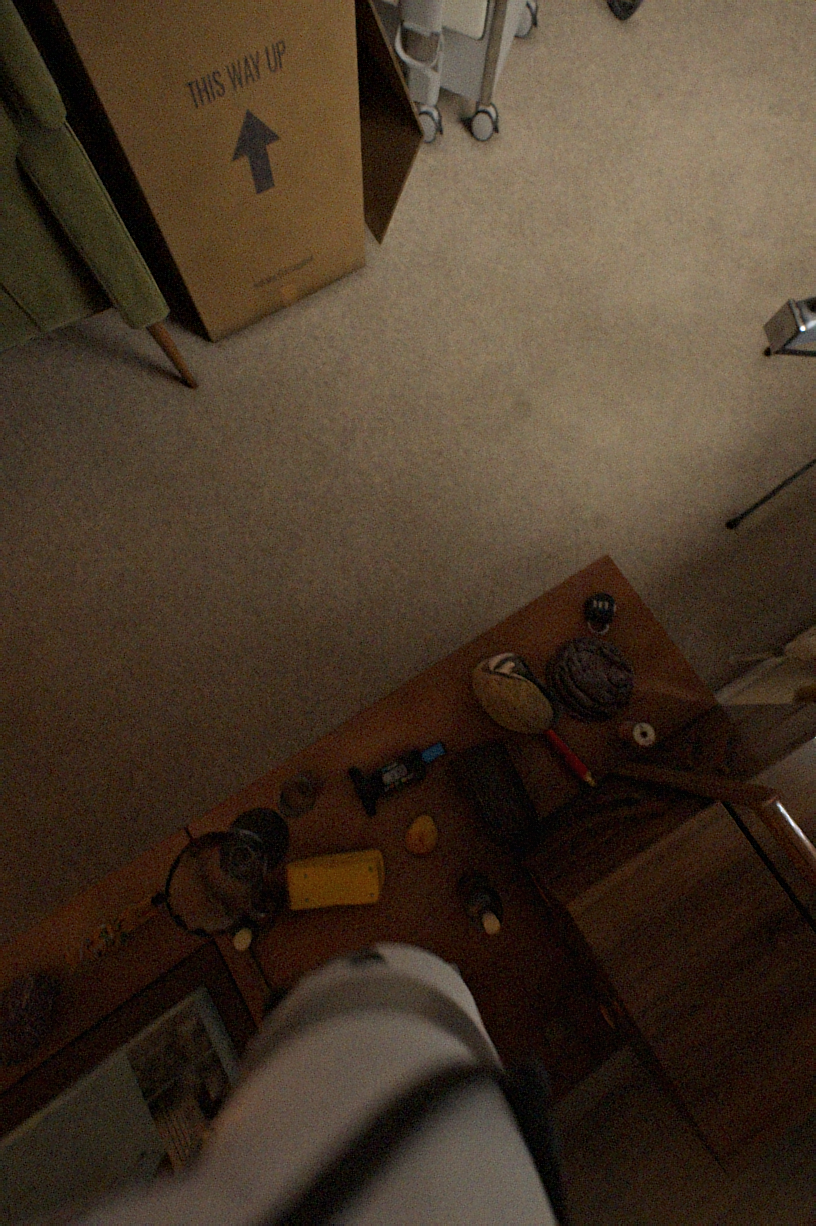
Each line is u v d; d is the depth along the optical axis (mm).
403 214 1654
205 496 1451
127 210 1573
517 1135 112
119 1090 517
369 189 1550
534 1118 117
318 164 1286
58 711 1325
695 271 1671
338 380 1541
